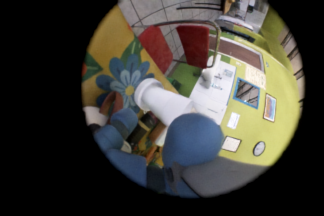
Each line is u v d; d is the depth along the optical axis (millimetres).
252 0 1334
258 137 761
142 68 120
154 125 229
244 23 2660
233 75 1270
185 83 1301
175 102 112
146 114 162
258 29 2427
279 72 1183
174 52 1300
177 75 1385
